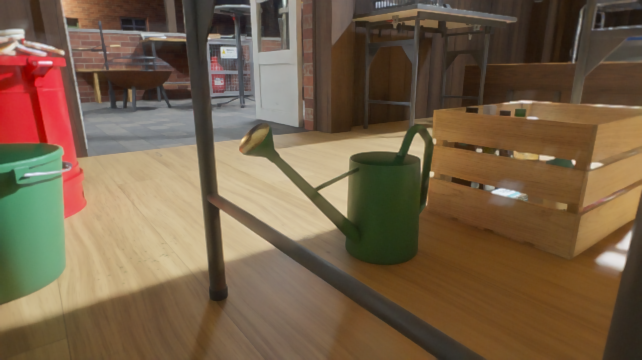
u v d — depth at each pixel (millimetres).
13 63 959
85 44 5398
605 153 832
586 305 695
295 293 739
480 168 998
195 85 612
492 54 3833
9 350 593
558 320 654
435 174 1127
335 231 1024
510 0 3816
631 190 1003
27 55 1064
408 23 2819
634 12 4784
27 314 681
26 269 723
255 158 1891
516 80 2760
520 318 660
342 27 2484
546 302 705
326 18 2455
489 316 666
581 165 818
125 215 1150
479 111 1202
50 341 612
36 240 728
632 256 183
